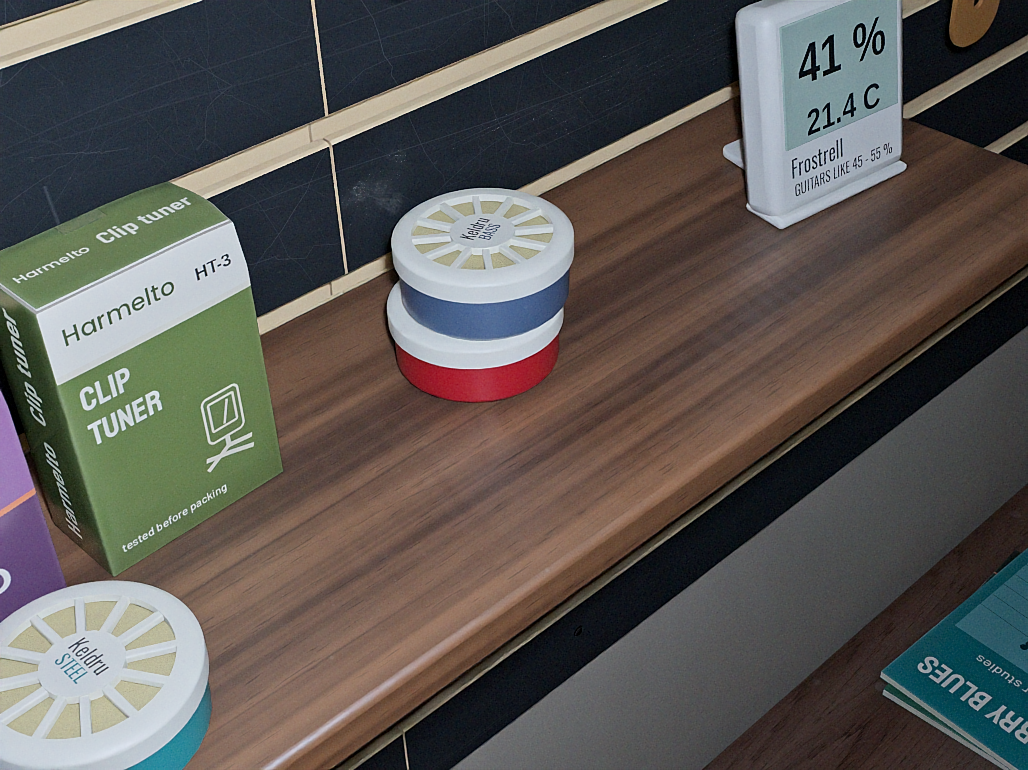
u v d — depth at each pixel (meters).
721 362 0.553
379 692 0.427
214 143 0.525
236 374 0.468
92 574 0.469
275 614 0.452
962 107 0.937
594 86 0.663
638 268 0.608
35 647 0.410
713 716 1.155
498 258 0.515
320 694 0.426
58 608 0.419
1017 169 0.668
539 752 0.968
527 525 0.482
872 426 1.069
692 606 1.034
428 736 0.820
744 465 0.527
